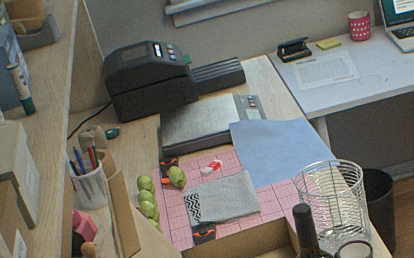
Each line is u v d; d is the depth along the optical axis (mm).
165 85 2112
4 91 1307
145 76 2082
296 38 2845
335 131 3119
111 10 2610
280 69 2674
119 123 2164
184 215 1670
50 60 1516
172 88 2122
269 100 2090
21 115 1293
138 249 1084
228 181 1739
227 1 2683
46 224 957
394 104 3113
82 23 2150
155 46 2174
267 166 1778
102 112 2259
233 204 1652
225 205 1655
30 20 1681
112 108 2268
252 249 1481
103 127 2164
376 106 3098
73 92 2264
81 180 1741
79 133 1988
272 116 2002
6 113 1318
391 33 2726
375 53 2636
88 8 2585
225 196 1686
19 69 1239
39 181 1059
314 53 2740
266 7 2746
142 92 2107
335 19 2838
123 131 2112
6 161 926
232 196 1681
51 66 1482
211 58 2808
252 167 1788
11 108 1328
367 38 2754
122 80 2071
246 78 2252
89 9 2588
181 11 2663
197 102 2060
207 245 1443
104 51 2690
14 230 853
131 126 2129
